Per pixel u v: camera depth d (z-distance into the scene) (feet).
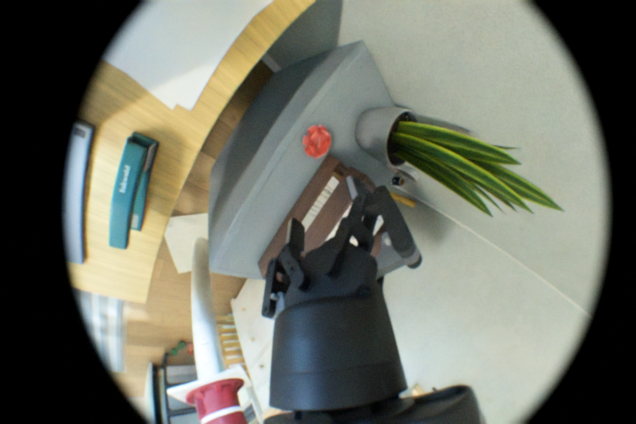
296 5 0.600
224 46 0.539
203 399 1.046
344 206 1.012
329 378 0.173
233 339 3.486
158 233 0.697
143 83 0.415
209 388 1.129
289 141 1.080
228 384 1.285
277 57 2.061
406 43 0.865
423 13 0.623
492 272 2.395
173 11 0.350
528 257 1.754
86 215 0.413
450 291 2.725
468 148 0.759
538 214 1.103
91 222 0.438
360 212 0.425
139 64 0.371
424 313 2.849
